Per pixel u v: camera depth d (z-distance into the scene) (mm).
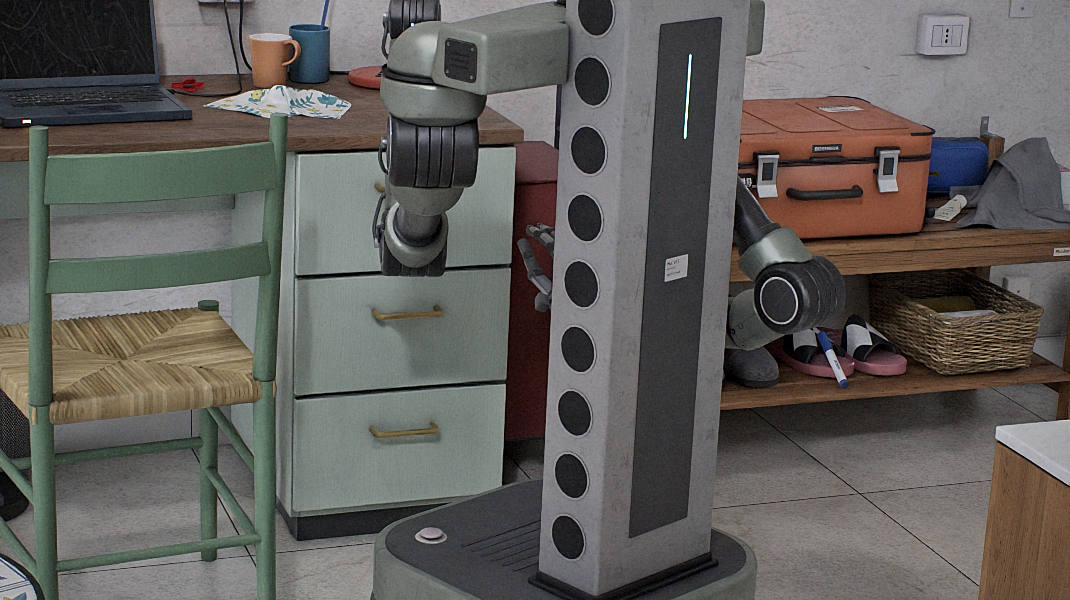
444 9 4066
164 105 3562
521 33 2683
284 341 3634
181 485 3951
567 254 2827
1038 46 4548
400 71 2768
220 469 4037
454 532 3147
